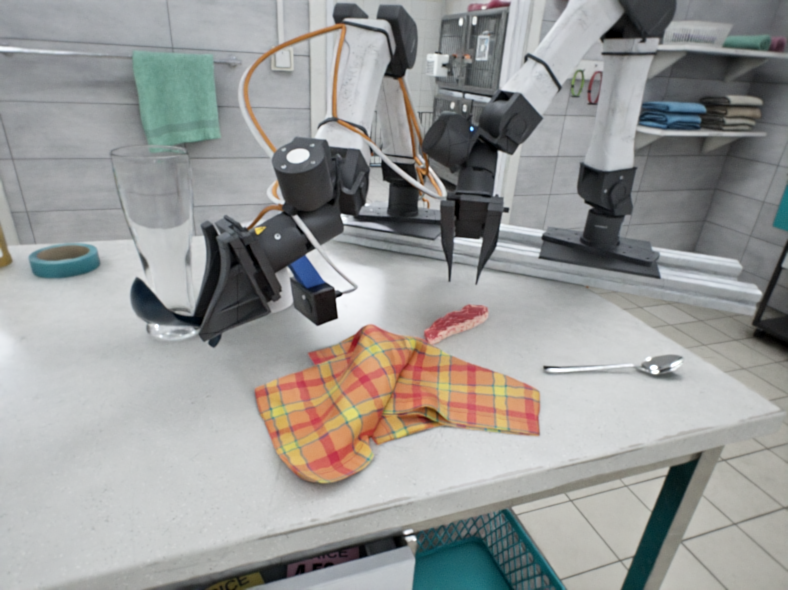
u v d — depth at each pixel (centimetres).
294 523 40.3
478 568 98.8
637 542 135.3
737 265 89.9
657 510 69.3
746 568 129.9
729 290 80.1
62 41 174.3
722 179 300.3
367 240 99.6
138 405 52.4
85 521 39.4
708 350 232.9
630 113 79.5
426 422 51.9
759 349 236.4
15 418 49.6
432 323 72.4
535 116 73.6
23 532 38.3
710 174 298.6
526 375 61.5
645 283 84.9
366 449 47.4
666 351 68.7
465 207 71.1
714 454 62.4
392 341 57.6
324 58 202.4
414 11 604.6
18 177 187.4
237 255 51.5
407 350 58.0
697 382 62.1
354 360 55.0
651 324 253.9
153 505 41.1
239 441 48.4
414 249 96.8
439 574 97.2
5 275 79.2
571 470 48.8
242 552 39.2
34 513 39.8
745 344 240.1
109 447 46.8
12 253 87.4
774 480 159.2
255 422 51.0
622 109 78.7
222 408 52.7
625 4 69.2
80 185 195.1
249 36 191.6
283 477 44.6
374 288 82.3
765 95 272.7
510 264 91.2
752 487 155.9
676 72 260.1
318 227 57.2
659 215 299.7
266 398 53.6
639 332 73.3
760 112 276.0
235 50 192.2
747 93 281.1
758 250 284.2
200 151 203.6
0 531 38.2
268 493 42.9
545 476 47.8
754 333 246.3
